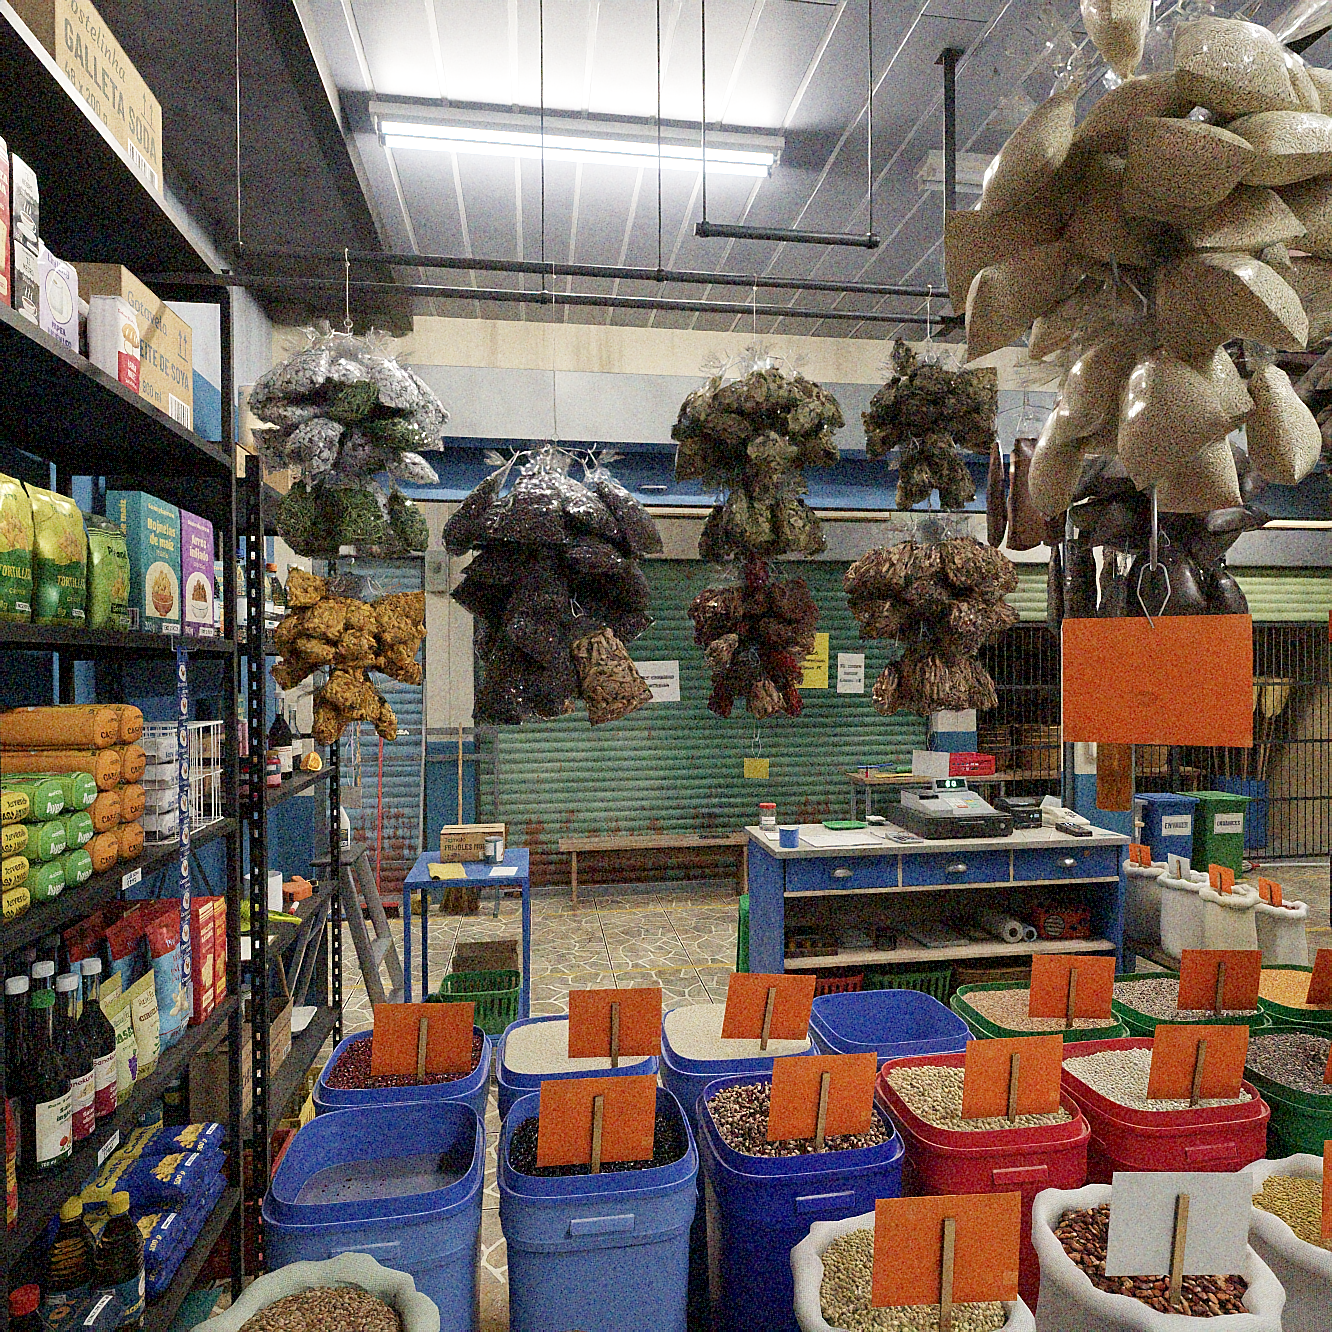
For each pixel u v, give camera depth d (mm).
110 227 1874
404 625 1849
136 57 2334
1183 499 741
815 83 2458
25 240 1332
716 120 2630
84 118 1463
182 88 2461
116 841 1601
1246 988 2196
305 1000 3952
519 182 2961
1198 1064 1749
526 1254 1508
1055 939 4018
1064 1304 1326
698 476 2003
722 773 6602
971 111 2587
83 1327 1511
